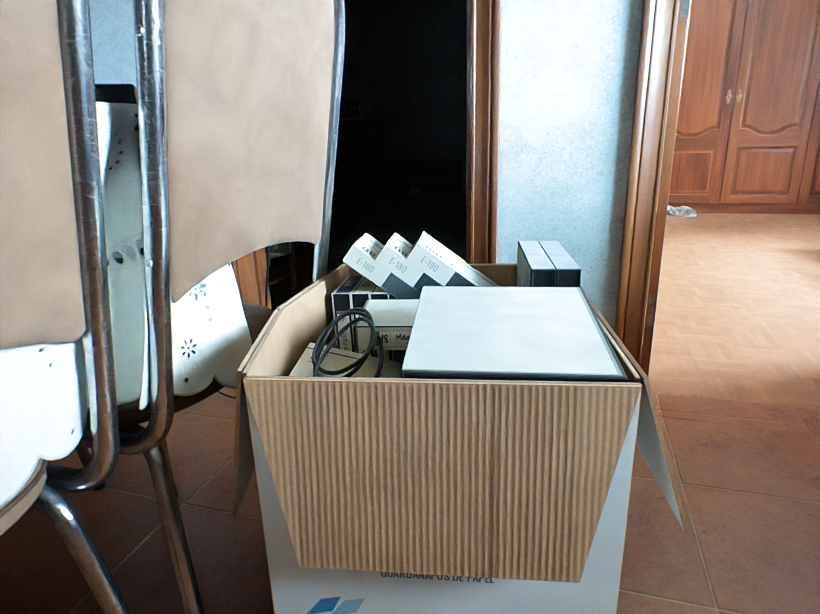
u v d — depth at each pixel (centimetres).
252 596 89.8
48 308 40.5
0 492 40.8
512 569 50.8
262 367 56.6
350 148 565.7
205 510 111.2
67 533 51.6
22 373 41.5
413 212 539.5
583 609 54.7
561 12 121.5
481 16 125.4
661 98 119.8
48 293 40.2
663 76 118.5
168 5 45.1
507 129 132.2
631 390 46.4
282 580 57.6
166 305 52.2
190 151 50.9
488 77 128.1
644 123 121.5
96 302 44.7
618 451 47.6
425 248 78.9
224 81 53.0
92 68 39.5
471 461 49.2
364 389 49.0
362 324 67.7
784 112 439.2
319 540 52.4
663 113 120.6
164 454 62.6
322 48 69.6
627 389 46.5
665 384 159.8
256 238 65.1
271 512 55.1
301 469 51.2
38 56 35.7
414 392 48.5
